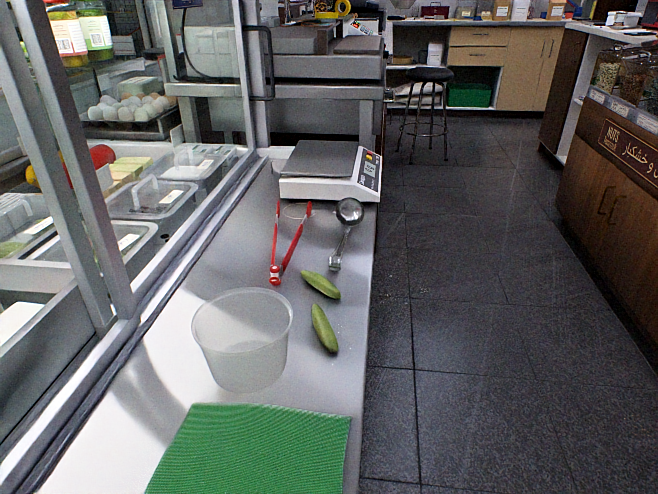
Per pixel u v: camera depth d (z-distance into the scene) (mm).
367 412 1337
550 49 3906
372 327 1669
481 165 3159
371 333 1640
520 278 1941
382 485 1141
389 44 1924
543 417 1318
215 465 424
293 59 1138
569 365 1496
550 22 3778
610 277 1753
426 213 2500
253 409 478
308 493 399
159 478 411
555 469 1176
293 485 406
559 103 2991
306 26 1443
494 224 2379
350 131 1286
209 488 404
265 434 452
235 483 408
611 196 1781
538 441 1249
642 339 1603
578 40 2748
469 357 1531
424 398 1380
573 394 1390
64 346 557
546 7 4100
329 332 563
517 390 1406
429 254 2118
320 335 563
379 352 1555
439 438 1259
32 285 608
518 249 2153
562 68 2974
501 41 3919
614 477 1155
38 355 513
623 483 1141
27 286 610
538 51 3925
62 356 555
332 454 431
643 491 1123
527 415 1324
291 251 741
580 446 1234
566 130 2937
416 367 1493
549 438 1257
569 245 2183
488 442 1247
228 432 454
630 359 1518
